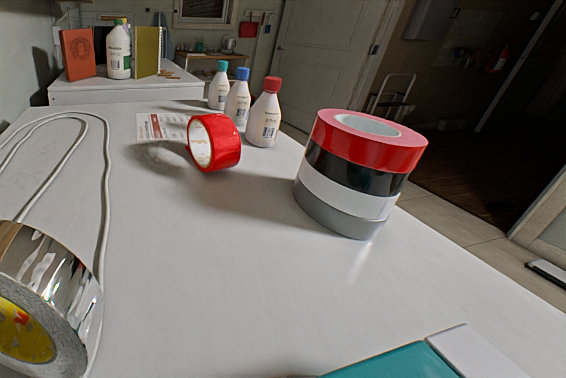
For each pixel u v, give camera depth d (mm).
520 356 156
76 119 521
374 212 225
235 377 144
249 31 2578
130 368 146
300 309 179
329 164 241
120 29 860
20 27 774
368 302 185
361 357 154
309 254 223
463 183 1622
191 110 592
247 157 386
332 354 155
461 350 113
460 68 2247
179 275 201
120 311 175
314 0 2162
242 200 290
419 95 2266
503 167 1826
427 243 237
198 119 342
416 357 110
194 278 199
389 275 205
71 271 119
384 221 230
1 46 638
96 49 1186
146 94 853
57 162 360
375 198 219
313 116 2245
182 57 2264
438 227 1253
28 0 857
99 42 1188
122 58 868
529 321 175
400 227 256
